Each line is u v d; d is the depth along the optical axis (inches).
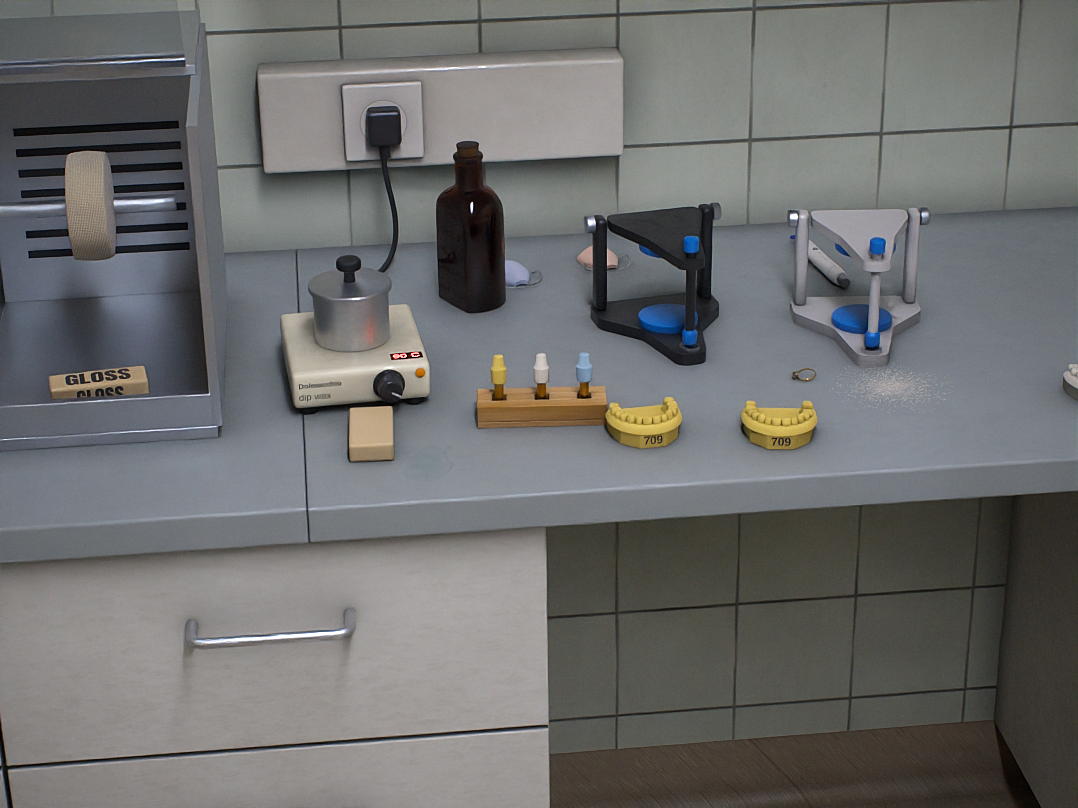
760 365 84.70
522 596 78.05
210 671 77.91
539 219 97.17
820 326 87.20
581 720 108.72
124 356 85.18
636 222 86.79
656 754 110.15
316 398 80.87
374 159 92.87
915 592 107.74
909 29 95.35
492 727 80.27
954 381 83.13
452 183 95.99
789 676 109.01
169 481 76.67
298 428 80.31
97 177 80.70
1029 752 106.00
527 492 75.54
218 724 78.89
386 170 92.40
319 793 80.64
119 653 77.18
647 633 107.00
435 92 92.27
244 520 74.62
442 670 78.98
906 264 88.10
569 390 80.88
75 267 89.94
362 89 91.47
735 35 94.58
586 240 96.90
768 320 88.62
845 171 97.84
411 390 81.44
